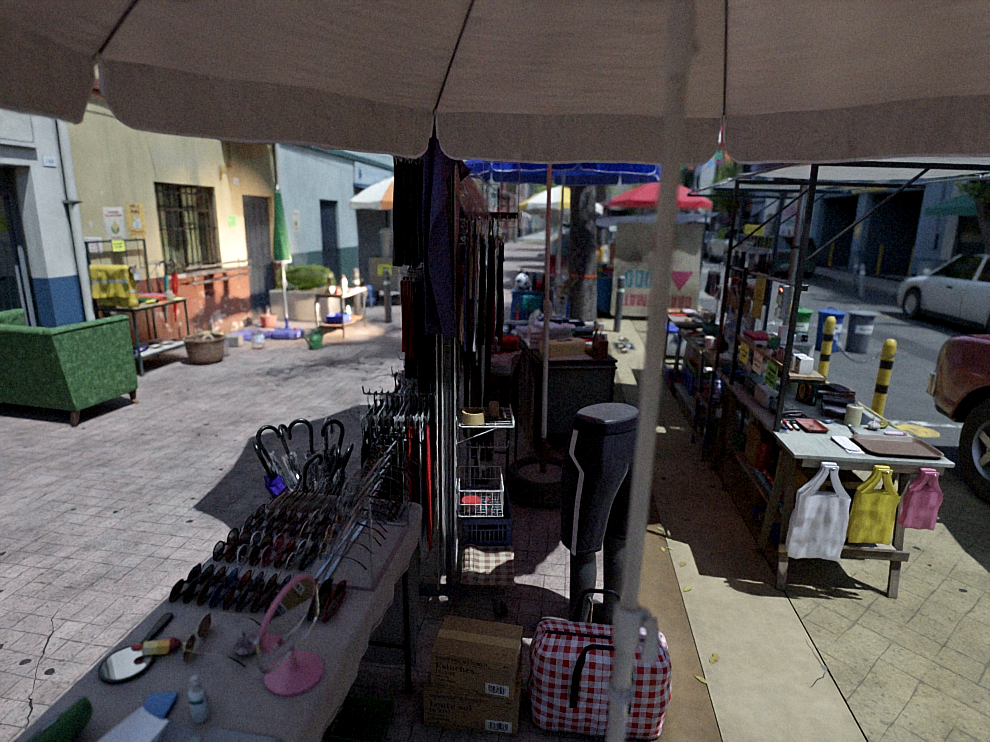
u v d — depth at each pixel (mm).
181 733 1089
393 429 2346
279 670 1242
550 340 4287
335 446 2324
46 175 5506
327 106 1441
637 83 1546
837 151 1450
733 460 3786
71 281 5886
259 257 9702
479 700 1936
